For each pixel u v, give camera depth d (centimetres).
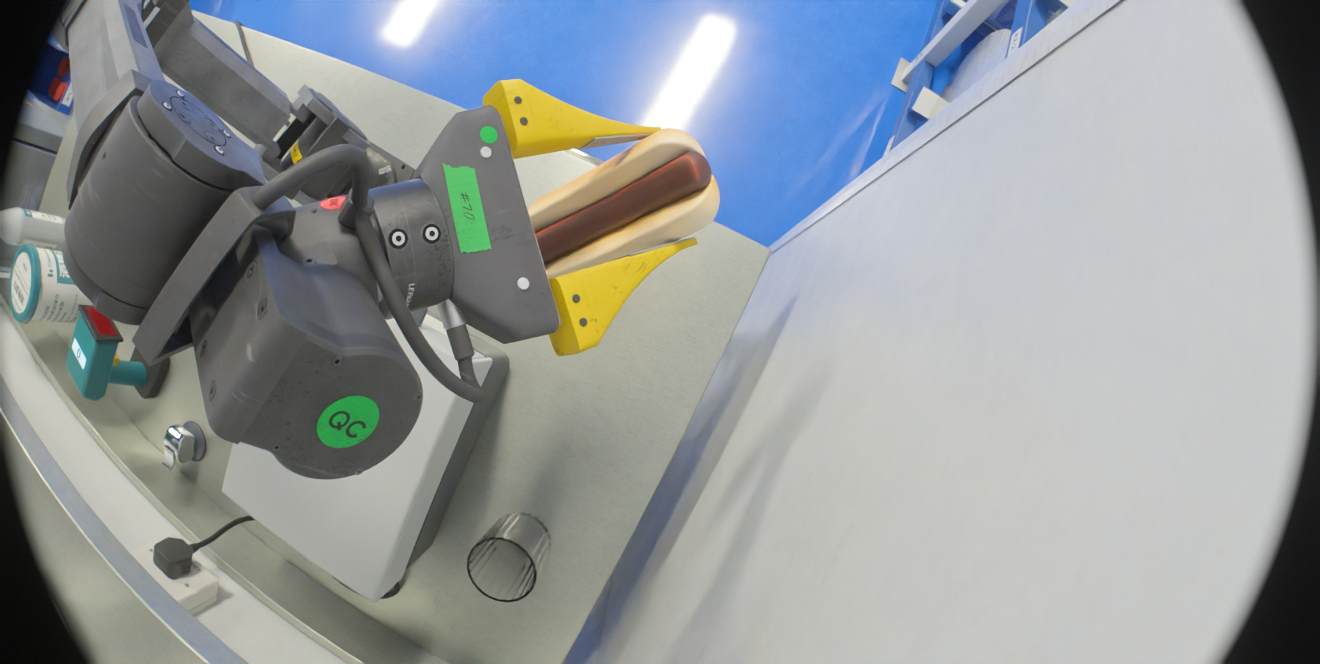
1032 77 25.0
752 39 148.2
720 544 45.7
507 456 60.0
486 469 59.9
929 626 15.9
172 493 54.1
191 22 30.5
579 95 147.5
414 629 59.2
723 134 147.2
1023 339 18.7
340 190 51.8
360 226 21.1
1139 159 14.3
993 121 28.8
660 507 87.3
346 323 17.3
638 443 60.1
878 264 40.7
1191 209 11.2
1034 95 24.3
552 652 59.2
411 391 19.0
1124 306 13.4
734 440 60.9
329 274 19.0
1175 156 12.3
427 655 58.1
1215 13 10.2
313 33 148.4
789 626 25.8
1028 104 24.7
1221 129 10.1
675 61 147.9
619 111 147.3
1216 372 8.8
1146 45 14.7
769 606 29.6
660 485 100.0
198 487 59.6
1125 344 12.9
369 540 44.0
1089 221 16.7
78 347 44.2
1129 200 14.5
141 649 17.8
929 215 34.2
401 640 58.2
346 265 21.4
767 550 34.8
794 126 147.3
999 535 15.0
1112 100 16.8
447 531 59.7
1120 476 11.1
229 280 17.7
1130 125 15.2
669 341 60.4
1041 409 15.9
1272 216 7.7
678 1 148.5
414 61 147.9
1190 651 6.1
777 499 38.2
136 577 19.0
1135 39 15.5
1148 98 14.3
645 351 60.4
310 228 20.8
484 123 27.3
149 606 18.1
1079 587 10.6
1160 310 11.7
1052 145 21.1
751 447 52.4
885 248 40.6
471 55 147.9
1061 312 16.8
